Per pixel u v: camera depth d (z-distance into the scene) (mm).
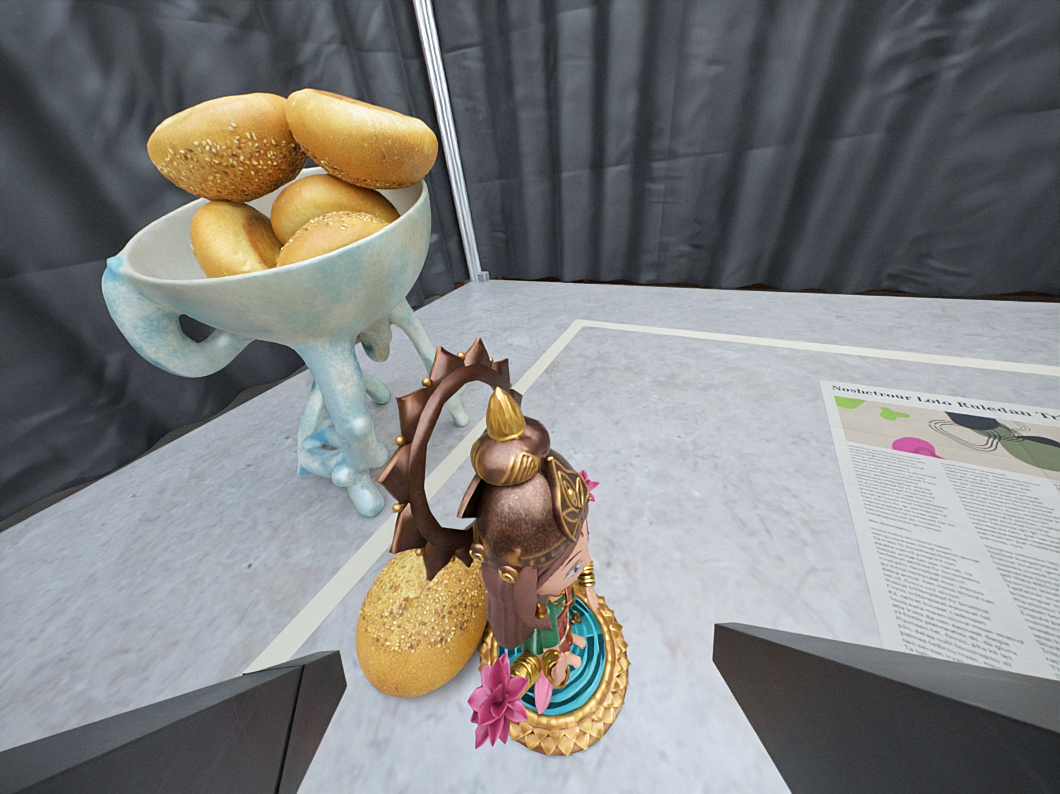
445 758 151
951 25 337
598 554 217
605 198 569
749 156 452
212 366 204
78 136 314
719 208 507
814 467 250
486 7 516
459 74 574
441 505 264
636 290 588
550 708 154
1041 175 356
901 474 237
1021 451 240
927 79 359
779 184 467
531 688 160
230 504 294
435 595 175
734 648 75
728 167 478
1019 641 160
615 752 146
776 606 182
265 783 59
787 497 233
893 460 247
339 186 186
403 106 551
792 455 262
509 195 648
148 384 376
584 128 541
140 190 344
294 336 182
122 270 158
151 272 181
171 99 349
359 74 496
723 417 305
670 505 239
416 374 442
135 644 209
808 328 412
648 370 382
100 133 319
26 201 287
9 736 180
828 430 278
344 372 201
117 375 358
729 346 401
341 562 235
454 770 148
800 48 387
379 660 163
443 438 330
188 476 331
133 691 188
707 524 225
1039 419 261
